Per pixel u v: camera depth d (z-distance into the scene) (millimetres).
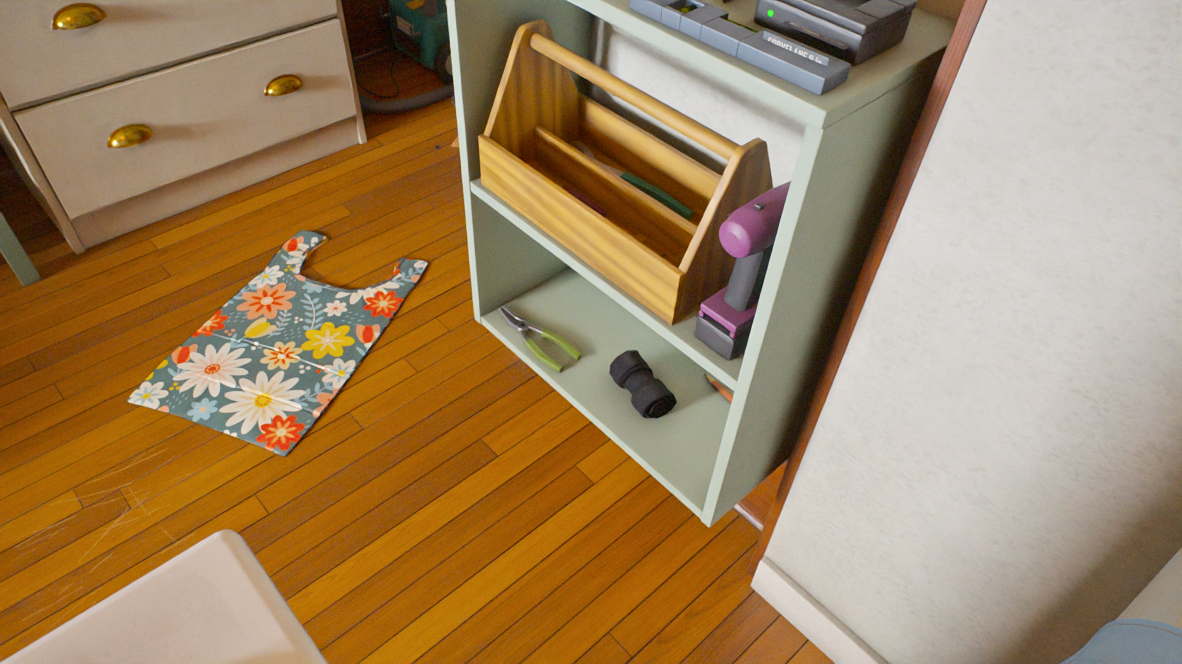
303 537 1432
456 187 2187
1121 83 629
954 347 859
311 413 1622
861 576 1170
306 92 2087
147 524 1441
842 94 697
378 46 2682
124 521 1444
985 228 769
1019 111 695
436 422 1622
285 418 1606
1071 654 941
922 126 768
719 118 1106
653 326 1030
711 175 1106
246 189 2147
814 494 1162
